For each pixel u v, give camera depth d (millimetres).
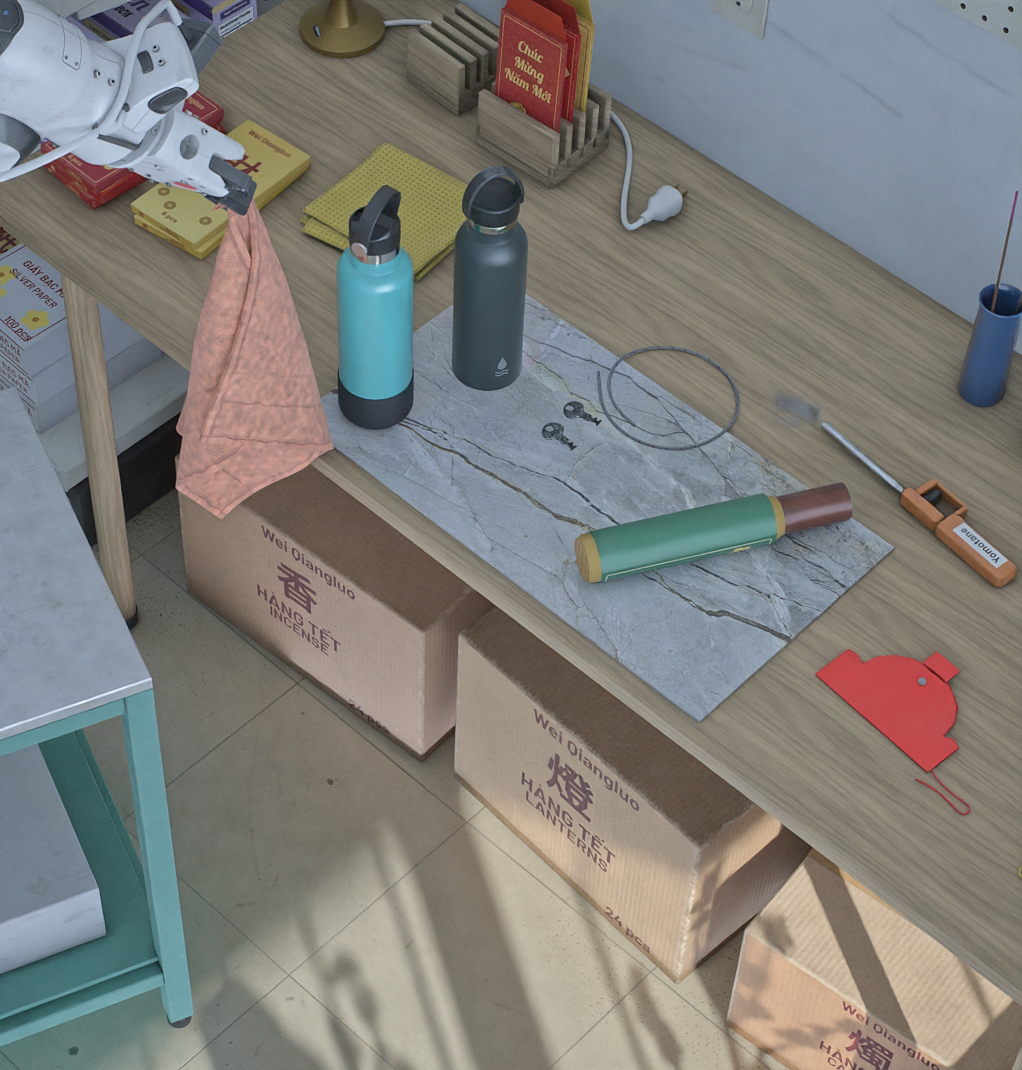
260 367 2330
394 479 2490
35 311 3248
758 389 2590
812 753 2298
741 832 2837
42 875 2779
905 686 2344
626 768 2839
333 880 3081
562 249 2713
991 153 2528
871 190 2684
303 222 2723
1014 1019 2740
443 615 3010
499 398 2565
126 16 3005
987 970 2168
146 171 2115
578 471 2505
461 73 2800
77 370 2944
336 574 3050
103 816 2952
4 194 2739
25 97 1937
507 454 2516
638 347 2623
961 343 2643
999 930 2184
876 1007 2744
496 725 3006
